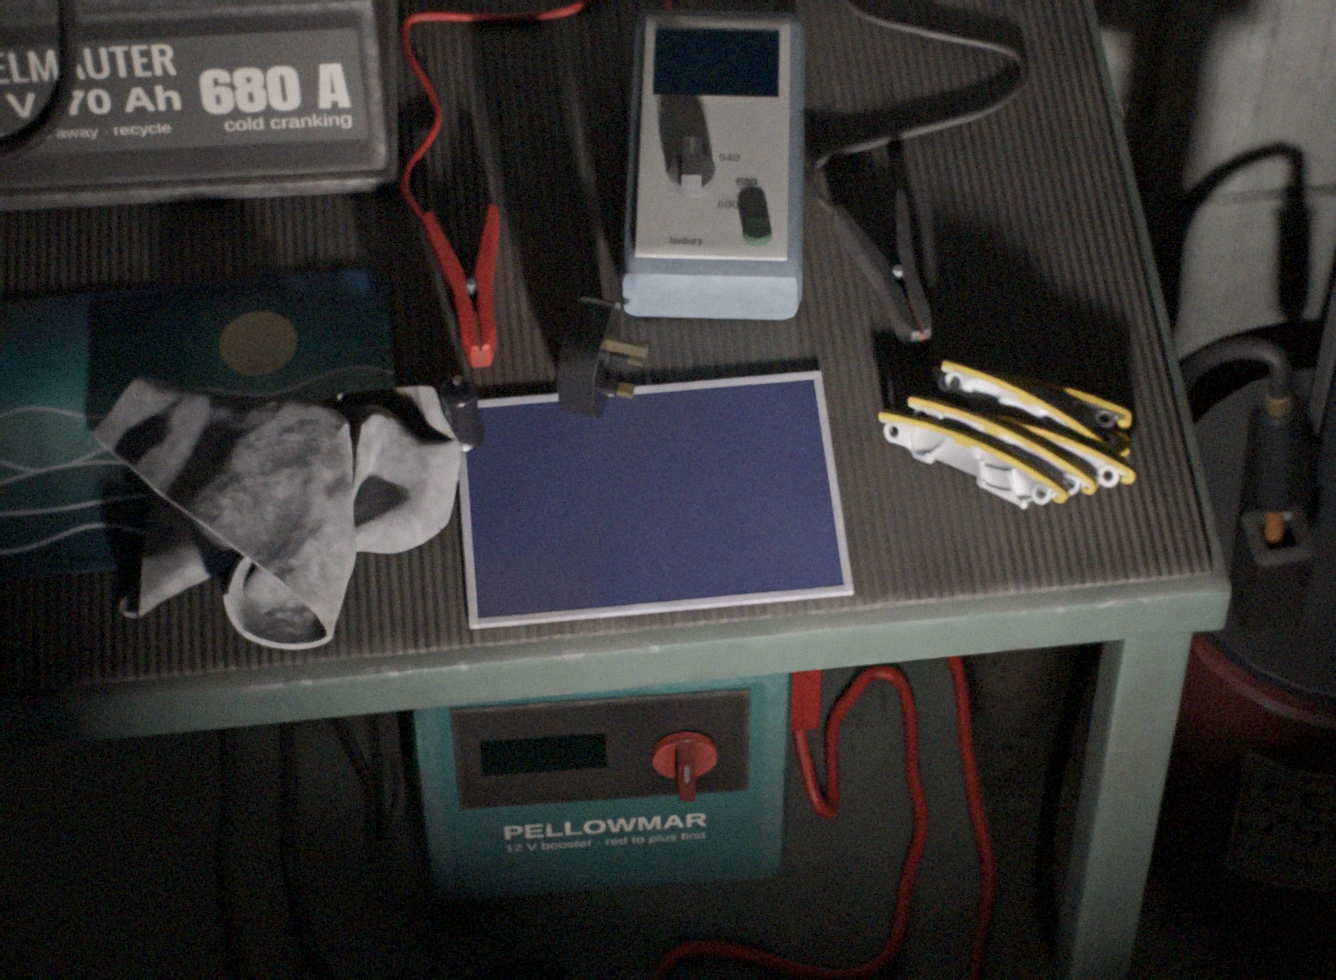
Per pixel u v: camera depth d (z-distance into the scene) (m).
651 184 1.978
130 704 1.841
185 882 2.494
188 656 1.847
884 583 1.871
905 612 1.865
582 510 1.896
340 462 1.872
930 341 1.965
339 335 1.969
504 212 2.022
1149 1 2.389
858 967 2.441
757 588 1.866
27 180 2.012
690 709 2.301
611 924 2.473
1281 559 2.386
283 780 2.543
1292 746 2.495
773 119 2.005
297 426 1.882
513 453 1.919
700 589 1.866
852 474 1.912
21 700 1.837
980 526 1.892
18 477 1.913
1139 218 2.022
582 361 1.888
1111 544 1.884
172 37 1.929
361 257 2.004
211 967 2.455
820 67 2.086
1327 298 2.657
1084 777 2.099
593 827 2.408
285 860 2.493
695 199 1.971
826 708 2.575
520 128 2.059
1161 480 1.909
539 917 2.476
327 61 1.951
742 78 2.023
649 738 2.323
